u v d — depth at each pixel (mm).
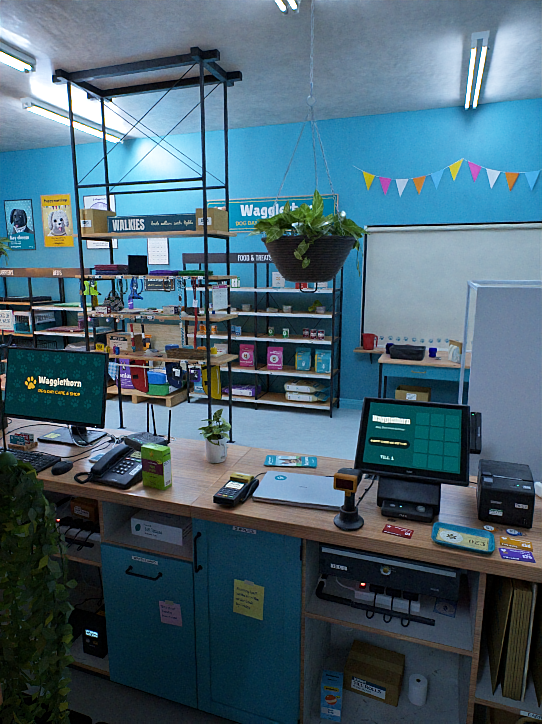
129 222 4597
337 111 5302
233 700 1794
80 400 2106
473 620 1505
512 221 5159
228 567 1694
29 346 7553
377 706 1847
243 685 1766
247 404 6283
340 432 5219
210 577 1728
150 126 5871
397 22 3376
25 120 5634
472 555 1360
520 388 1955
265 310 6081
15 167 7142
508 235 5242
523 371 1940
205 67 3983
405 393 5221
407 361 5018
